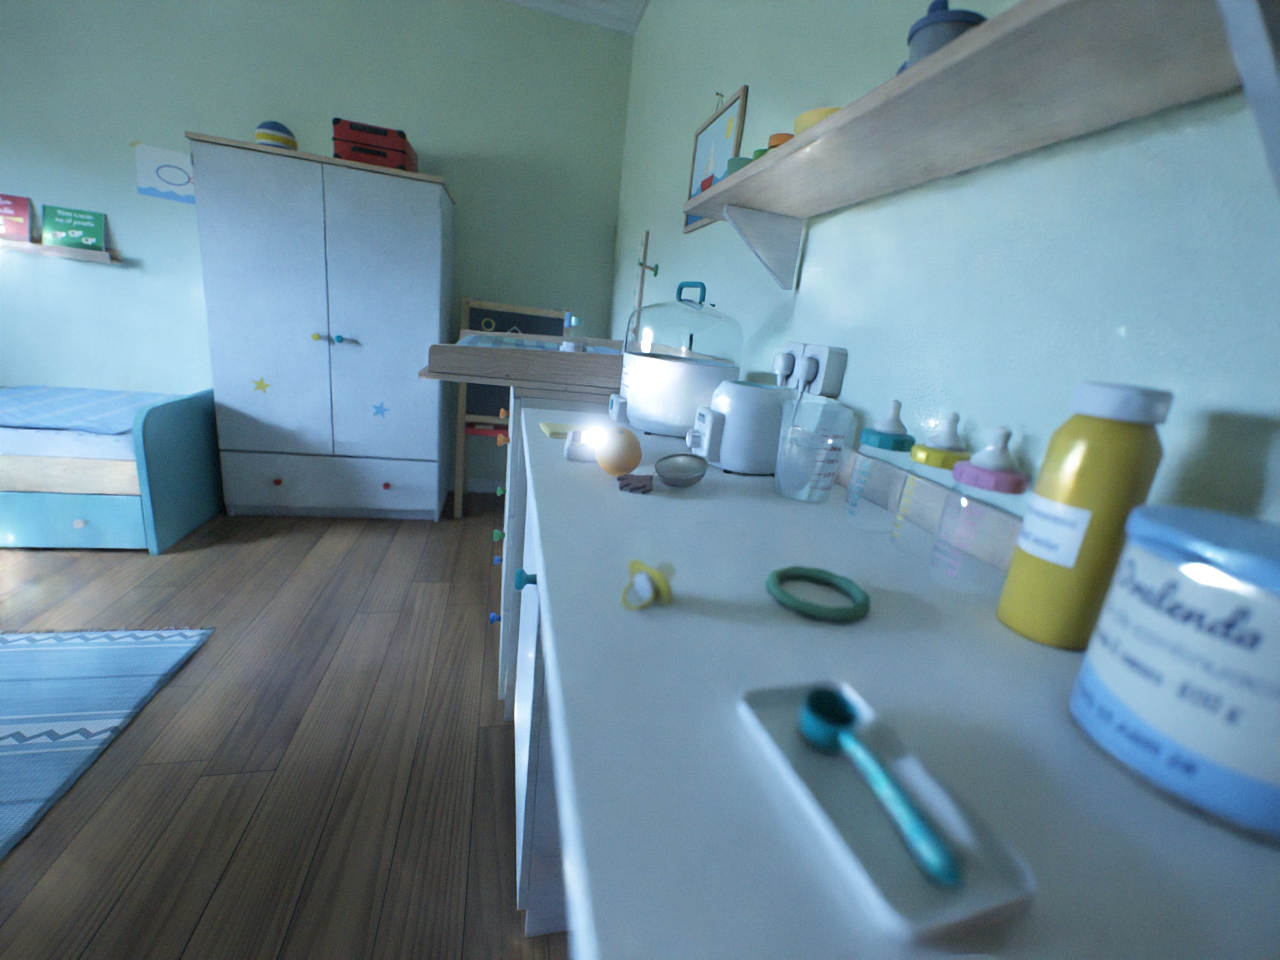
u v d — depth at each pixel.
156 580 1.982
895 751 0.300
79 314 2.645
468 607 2.063
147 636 1.672
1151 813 0.289
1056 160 0.596
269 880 1.043
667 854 0.233
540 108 2.867
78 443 2.020
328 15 2.555
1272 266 0.423
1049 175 0.603
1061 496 0.434
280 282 2.344
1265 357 0.425
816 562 0.569
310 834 1.140
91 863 1.034
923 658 0.412
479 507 3.092
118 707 1.394
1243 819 0.279
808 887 0.227
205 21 2.459
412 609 2.004
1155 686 0.301
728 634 0.411
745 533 0.627
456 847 1.151
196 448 2.385
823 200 0.925
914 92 0.511
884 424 0.672
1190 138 0.478
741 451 0.869
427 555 2.438
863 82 0.937
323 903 1.016
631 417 1.128
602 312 3.237
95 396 2.516
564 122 2.912
